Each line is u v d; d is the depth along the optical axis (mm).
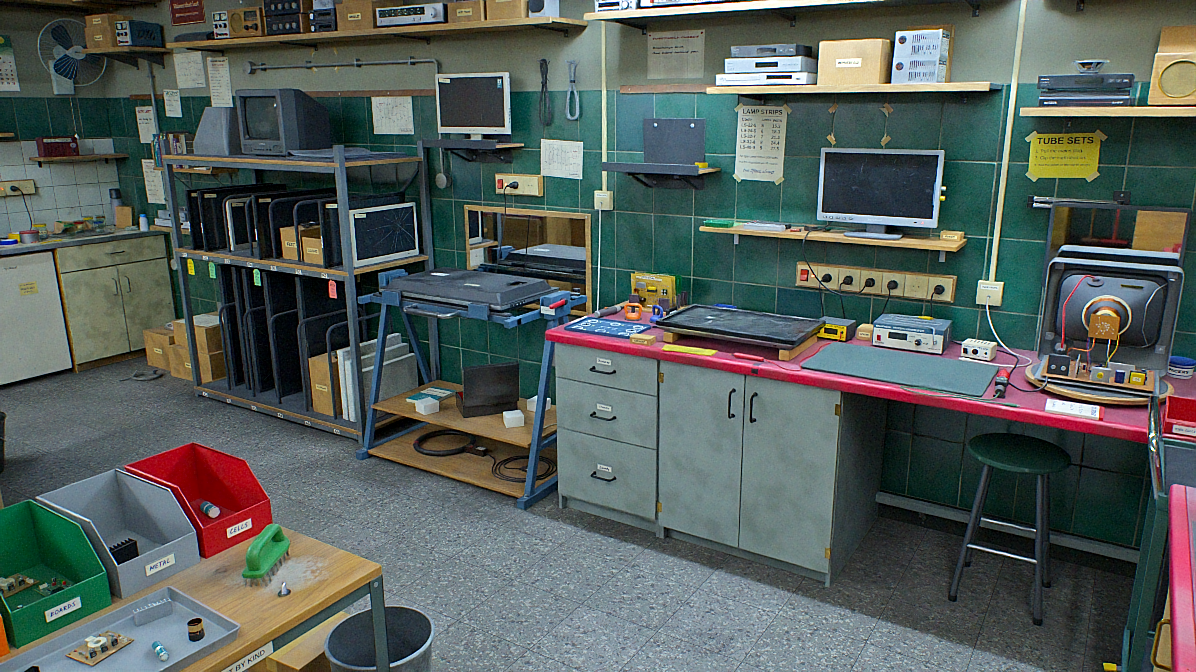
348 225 4062
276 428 4562
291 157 4204
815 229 3294
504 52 4050
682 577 3104
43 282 5287
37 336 5300
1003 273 3093
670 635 2764
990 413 2552
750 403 2970
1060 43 2841
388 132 4567
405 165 4558
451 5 3827
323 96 4759
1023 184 2994
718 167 3596
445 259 4555
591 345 3292
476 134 4132
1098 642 2721
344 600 1711
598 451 3434
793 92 3084
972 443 2903
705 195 3657
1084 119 2852
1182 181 2747
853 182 3187
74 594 1579
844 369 2851
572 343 3340
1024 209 3010
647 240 3861
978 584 3052
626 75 3731
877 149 3112
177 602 1640
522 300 3677
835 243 3400
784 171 3446
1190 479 2071
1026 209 3007
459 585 3058
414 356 4681
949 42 2942
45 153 5538
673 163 3699
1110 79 2593
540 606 2928
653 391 3226
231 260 4579
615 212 3921
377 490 3819
